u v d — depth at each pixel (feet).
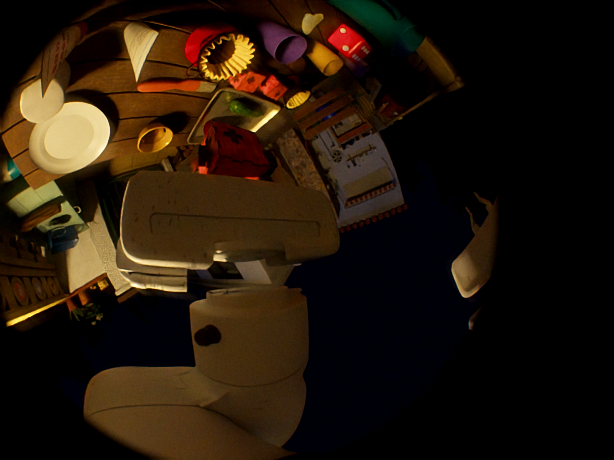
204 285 12.492
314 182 10.006
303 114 2.635
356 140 8.725
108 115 0.587
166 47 0.395
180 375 0.191
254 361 0.165
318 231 0.422
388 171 8.428
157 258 0.266
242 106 1.242
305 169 10.054
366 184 10.244
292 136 9.707
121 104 0.592
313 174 9.891
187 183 0.351
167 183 0.336
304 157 9.818
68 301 1.747
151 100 0.740
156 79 0.593
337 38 0.453
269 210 0.389
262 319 0.198
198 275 13.886
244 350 0.175
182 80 0.723
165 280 0.285
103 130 0.625
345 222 12.731
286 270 7.963
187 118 1.186
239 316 0.203
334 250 0.368
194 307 0.261
